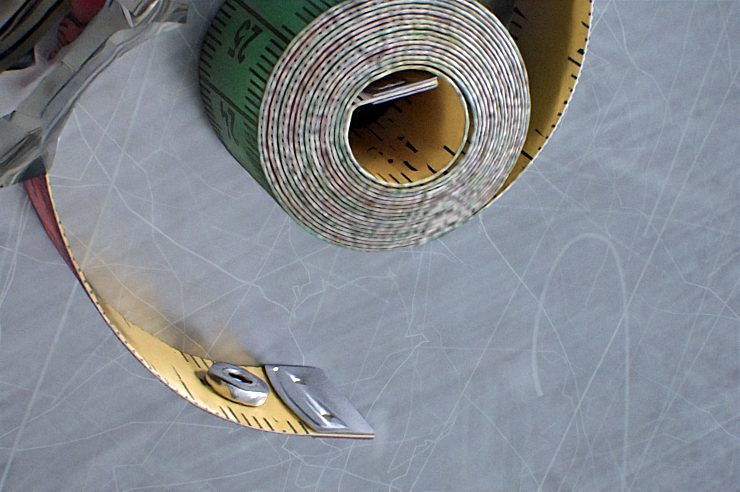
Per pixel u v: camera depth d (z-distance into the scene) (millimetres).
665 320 271
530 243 256
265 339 246
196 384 231
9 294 229
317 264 244
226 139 226
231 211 236
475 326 258
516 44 239
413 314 253
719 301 274
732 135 263
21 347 232
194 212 234
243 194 236
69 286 231
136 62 223
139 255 233
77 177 226
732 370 280
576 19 227
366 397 256
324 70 211
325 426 234
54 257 229
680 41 253
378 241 224
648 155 259
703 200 265
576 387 270
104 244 231
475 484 270
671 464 283
